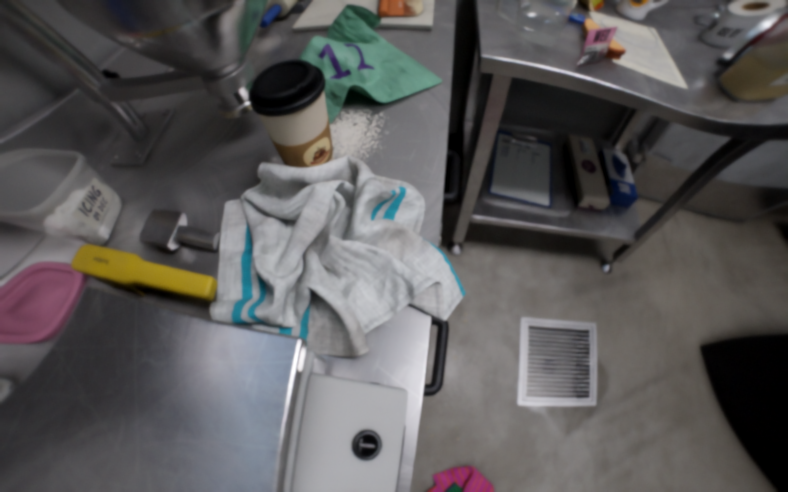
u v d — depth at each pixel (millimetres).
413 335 364
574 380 1154
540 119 1335
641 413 1074
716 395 1071
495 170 1175
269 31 649
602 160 1179
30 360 337
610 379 1146
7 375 330
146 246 411
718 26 633
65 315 358
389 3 645
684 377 1120
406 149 474
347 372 347
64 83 437
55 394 234
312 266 354
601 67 564
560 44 592
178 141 499
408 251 395
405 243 398
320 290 332
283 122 314
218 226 423
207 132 503
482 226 1431
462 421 1106
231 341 263
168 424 228
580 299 1290
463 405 1130
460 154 1536
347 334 339
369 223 382
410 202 422
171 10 211
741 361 977
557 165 1228
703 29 690
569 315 1263
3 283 386
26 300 370
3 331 352
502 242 1399
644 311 1259
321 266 367
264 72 307
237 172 462
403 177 453
